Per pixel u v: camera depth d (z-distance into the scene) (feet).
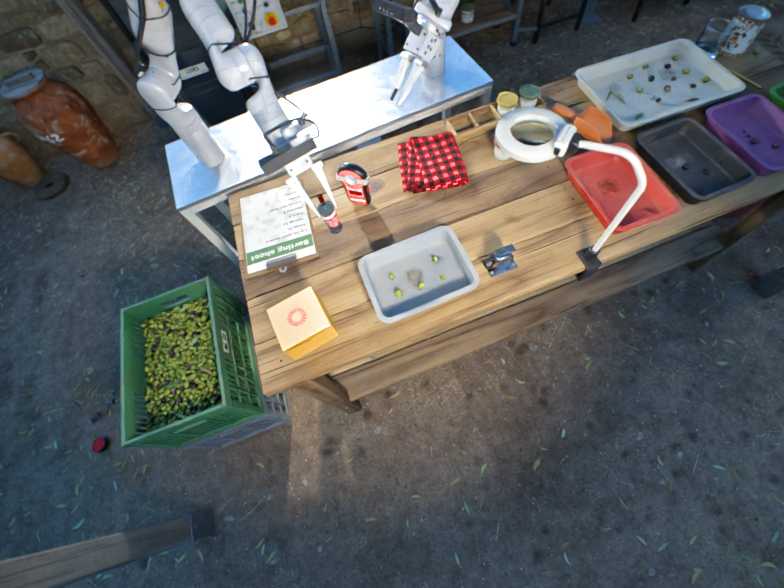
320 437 5.375
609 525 4.552
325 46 8.393
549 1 9.535
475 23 8.301
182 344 4.465
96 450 5.470
